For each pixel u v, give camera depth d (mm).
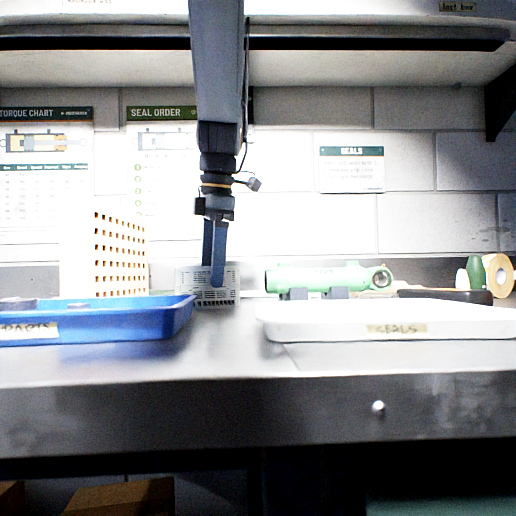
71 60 751
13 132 848
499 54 761
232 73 426
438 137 895
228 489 865
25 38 643
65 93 859
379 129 892
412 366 191
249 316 445
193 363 209
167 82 845
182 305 294
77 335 277
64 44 661
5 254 849
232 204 509
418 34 668
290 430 180
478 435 184
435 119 896
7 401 174
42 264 857
